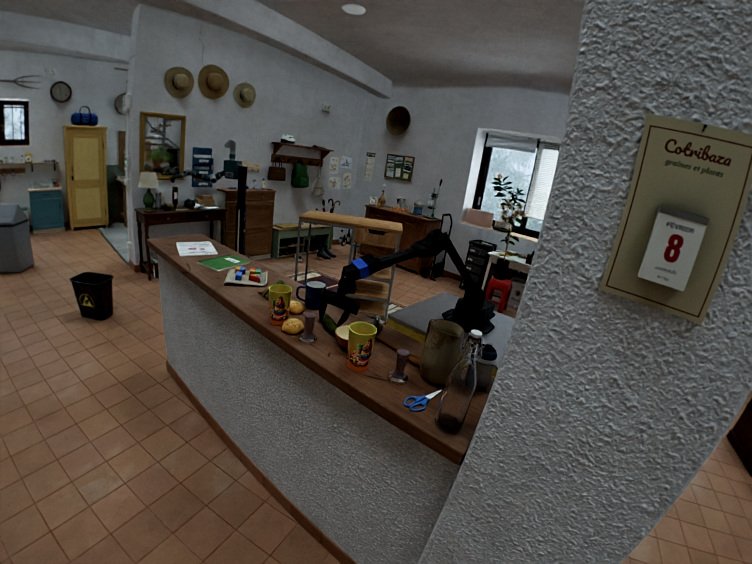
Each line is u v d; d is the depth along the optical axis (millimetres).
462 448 720
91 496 1244
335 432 1071
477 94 4617
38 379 1829
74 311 2734
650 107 378
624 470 478
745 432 1943
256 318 1176
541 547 598
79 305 2619
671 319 411
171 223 3679
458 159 5038
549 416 558
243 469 1622
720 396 373
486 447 653
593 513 520
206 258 1714
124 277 3663
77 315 2682
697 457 398
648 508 453
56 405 1681
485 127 4658
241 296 1331
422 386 935
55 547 973
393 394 884
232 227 4468
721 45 296
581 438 524
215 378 1657
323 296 1116
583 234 478
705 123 337
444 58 3890
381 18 2989
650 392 442
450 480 802
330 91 5235
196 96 3700
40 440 1421
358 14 2909
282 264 4952
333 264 5301
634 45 369
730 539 1262
